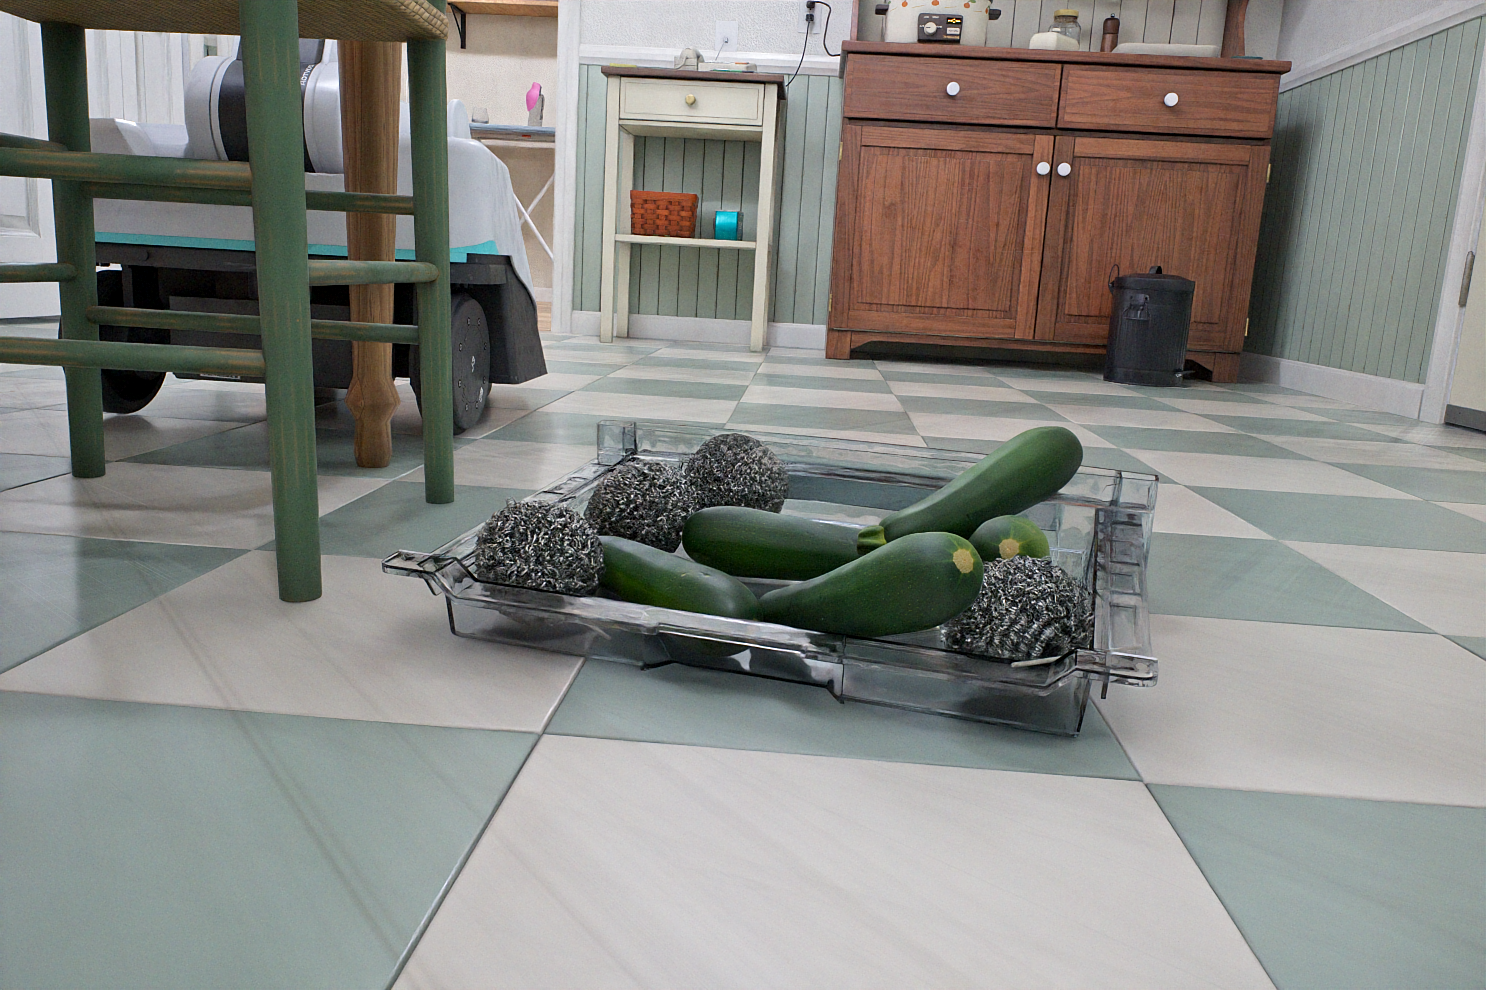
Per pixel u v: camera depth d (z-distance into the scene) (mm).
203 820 474
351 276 836
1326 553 1099
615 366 2630
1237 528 1193
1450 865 497
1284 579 987
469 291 1572
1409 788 573
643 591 708
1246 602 905
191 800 490
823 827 498
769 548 789
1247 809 540
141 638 684
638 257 3646
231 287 1552
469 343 1463
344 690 621
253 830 468
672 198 3323
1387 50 2721
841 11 3465
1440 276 2434
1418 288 2521
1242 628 834
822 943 412
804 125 3537
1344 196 2908
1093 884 463
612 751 563
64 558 840
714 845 477
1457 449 1975
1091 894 456
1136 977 402
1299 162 3196
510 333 1581
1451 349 2359
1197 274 3114
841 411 2016
